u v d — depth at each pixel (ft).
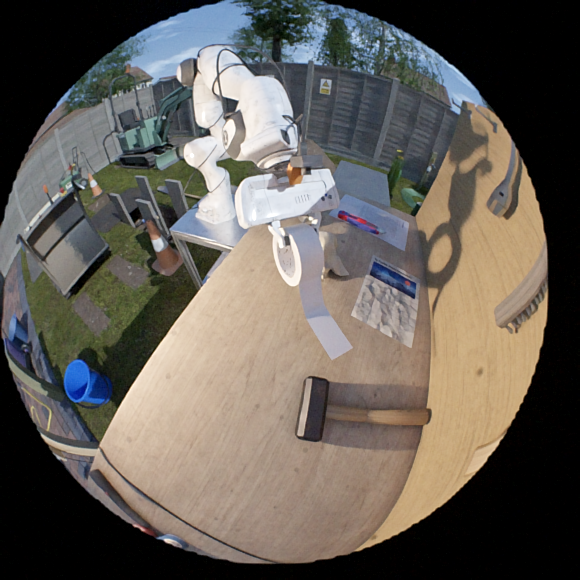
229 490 0.701
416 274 1.653
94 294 4.524
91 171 10.893
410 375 1.096
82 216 3.499
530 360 0.226
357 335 1.284
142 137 8.599
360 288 1.530
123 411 0.890
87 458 1.755
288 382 1.094
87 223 3.707
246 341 1.242
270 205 0.968
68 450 1.206
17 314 3.486
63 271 3.361
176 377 1.071
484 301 0.766
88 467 1.724
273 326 1.313
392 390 1.046
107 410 2.833
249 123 0.913
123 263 5.266
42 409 2.021
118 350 3.688
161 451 0.790
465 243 1.091
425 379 1.068
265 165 0.992
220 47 0.896
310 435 0.806
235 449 0.853
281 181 0.954
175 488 0.659
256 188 0.928
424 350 1.199
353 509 0.598
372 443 0.858
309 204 1.048
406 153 9.432
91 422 2.538
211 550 0.324
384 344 1.241
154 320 4.229
